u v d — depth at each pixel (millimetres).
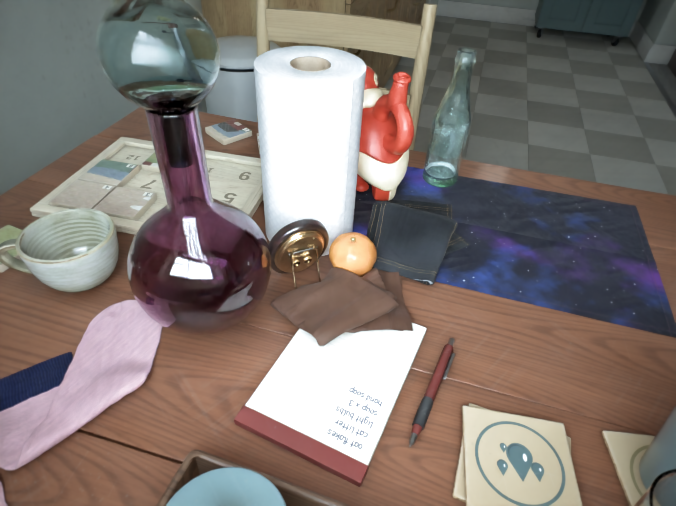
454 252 650
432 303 576
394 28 1011
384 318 536
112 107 1521
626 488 414
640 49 3747
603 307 583
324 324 506
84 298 557
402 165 702
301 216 585
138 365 484
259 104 526
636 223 721
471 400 476
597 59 3620
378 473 417
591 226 710
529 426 447
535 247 666
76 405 442
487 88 3099
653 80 3320
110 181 716
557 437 440
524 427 446
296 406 453
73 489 397
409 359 501
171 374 483
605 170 2347
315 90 482
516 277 617
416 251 631
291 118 503
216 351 507
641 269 641
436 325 549
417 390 482
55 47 1274
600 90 3146
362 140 679
